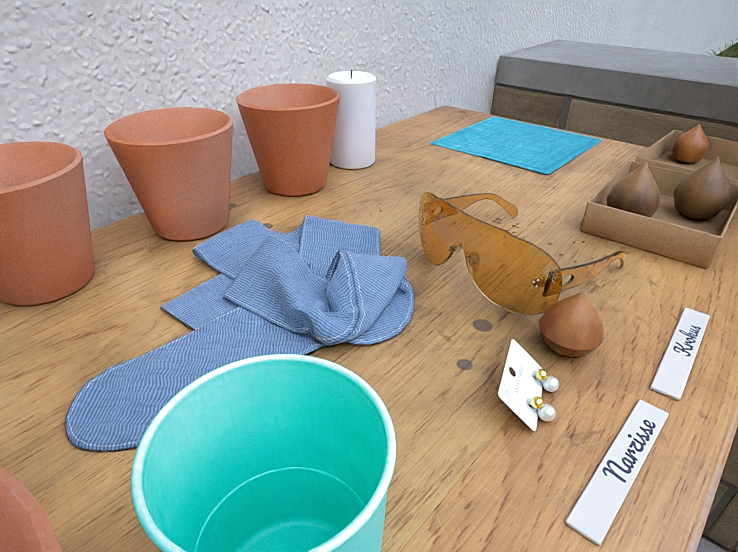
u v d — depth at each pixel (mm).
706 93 748
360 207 501
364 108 549
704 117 764
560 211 492
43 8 390
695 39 2088
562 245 436
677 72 797
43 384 299
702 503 234
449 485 242
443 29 781
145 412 276
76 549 217
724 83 733
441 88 837
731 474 976
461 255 422
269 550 213
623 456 252
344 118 552
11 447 261
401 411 280
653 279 391
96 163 464
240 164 587
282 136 471
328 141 501
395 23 694
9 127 403
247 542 215
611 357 317
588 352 307
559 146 645
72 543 219
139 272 401
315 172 510
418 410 281
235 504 201
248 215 486
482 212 490
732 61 872
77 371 308
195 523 179
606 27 1290
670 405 283
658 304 363
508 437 265
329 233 425
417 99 799
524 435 266
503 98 964
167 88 488
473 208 498
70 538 221
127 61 451
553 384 286
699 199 446
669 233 408
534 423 268
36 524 95
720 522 1036
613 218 432
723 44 2606
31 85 404
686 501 234
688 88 760
